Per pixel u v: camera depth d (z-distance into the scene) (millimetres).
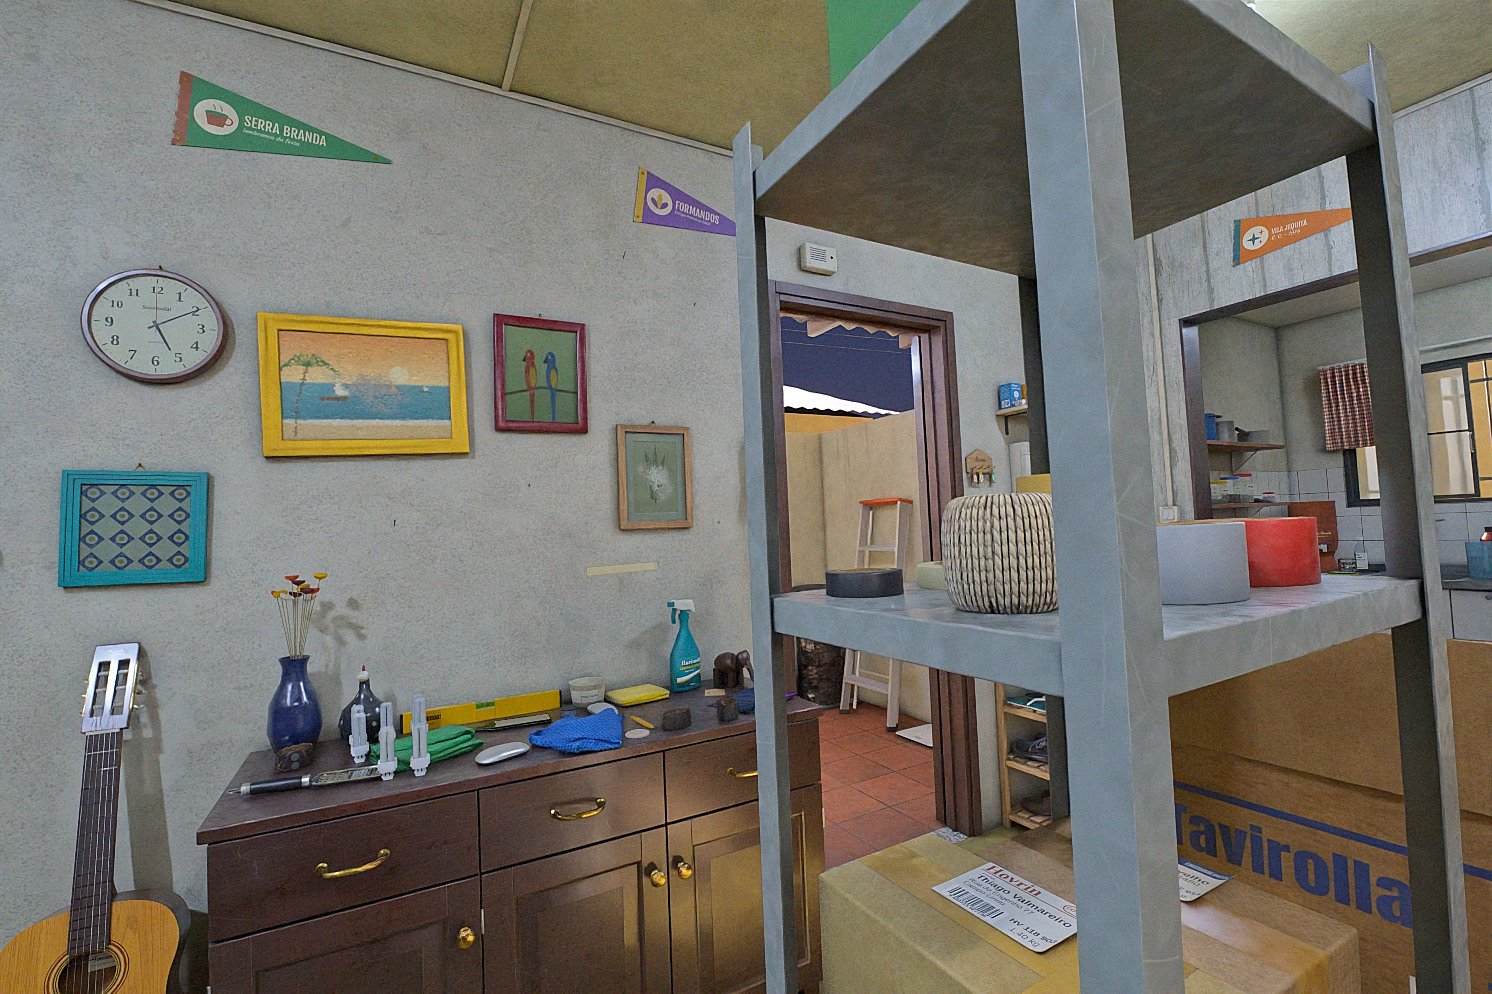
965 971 404
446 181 1782
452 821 1263
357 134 1682
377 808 1202
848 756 3536
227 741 1470
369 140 1695
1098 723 276
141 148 1462
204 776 1445
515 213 1868
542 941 1329
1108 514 272
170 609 1437
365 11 1565
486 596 1763
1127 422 277
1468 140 1973
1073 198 284
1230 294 2573
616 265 2008
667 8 1604
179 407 1468
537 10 1591
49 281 1372
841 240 2451
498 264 1836
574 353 1915
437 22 1612
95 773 1272
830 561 4973
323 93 1649
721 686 1957
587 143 1988
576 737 1437
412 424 1690
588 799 1393
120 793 1373
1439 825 458
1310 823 597
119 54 1452
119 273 1409
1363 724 560
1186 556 384
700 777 1522
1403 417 475
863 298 2470
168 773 1415
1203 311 2662
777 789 511
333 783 1248
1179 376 2748
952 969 406
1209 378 3721
